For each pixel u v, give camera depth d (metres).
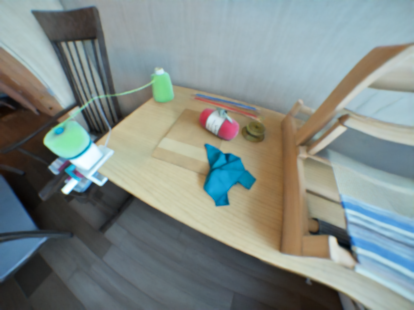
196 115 0.498
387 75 0.146
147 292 0.628
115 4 0.438
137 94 0.874
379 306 0.175
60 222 0.821
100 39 0.374
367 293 0.181
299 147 0.303
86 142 0.276
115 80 0.848
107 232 0.820
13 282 0.602
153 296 0.617
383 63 0.139
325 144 0.251
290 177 0.299
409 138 0.167
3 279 0.491
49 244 0.720
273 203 0.292
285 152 0.373
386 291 0.185
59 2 0.517
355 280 0.190
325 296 0.600
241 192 0.310
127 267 0.701
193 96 0.587
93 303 0.565
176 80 0.656
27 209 0.849
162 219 0.902
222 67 0.509
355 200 0.180
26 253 0.530
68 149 0.238
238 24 0.367
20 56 0.475
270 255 0.225
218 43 0.442
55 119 0.625
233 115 0.514
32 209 0.853
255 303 0.600
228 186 0.303
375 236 0.145
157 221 0.892
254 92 0.533
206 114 0.392
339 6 0.246
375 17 0.242
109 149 0.370
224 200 0.289
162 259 0.746
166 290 0.642
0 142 1.331
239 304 0.600
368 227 0.153
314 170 0.355
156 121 0.475
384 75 0.147
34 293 0.576
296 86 0.436
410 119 0.333
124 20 0.486
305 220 0.207
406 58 0.133
